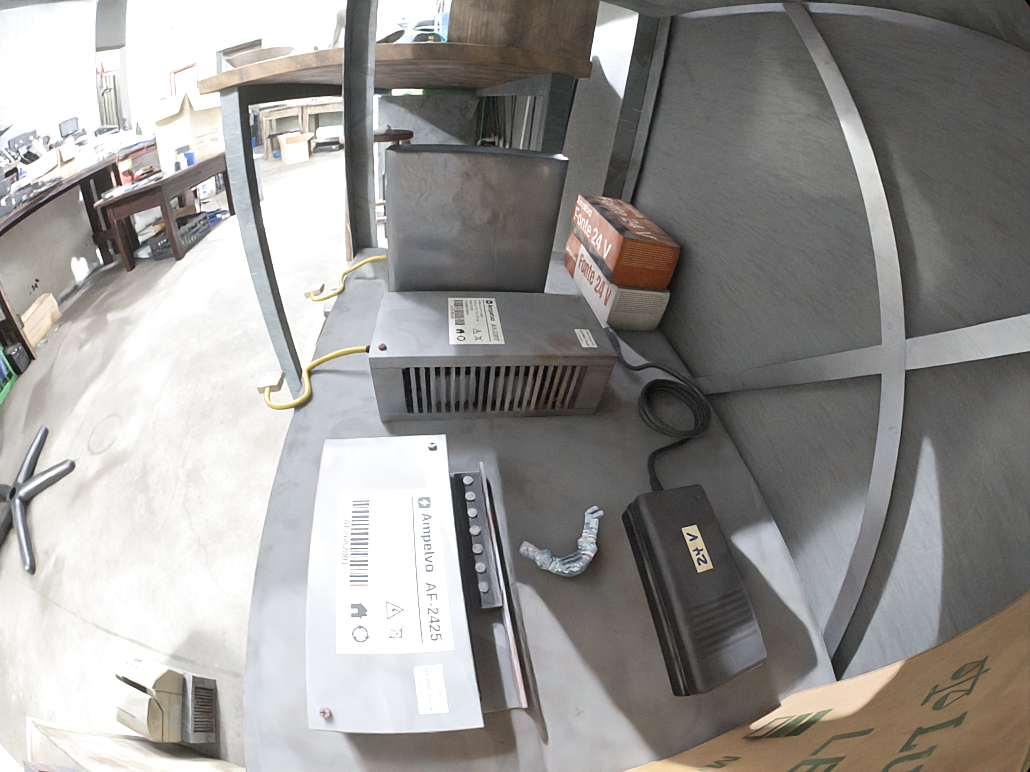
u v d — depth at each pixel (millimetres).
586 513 227
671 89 333
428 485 191
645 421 297
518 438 275
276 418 899
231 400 917
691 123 317
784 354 249
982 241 65
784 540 236
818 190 186
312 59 346
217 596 533
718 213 310
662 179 398
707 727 128
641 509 206
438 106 1521
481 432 276
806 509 218
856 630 141
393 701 110
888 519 141
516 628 176
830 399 202
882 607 126
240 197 486
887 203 122
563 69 420
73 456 618
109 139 1057
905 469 133
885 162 119
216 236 1815
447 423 278
